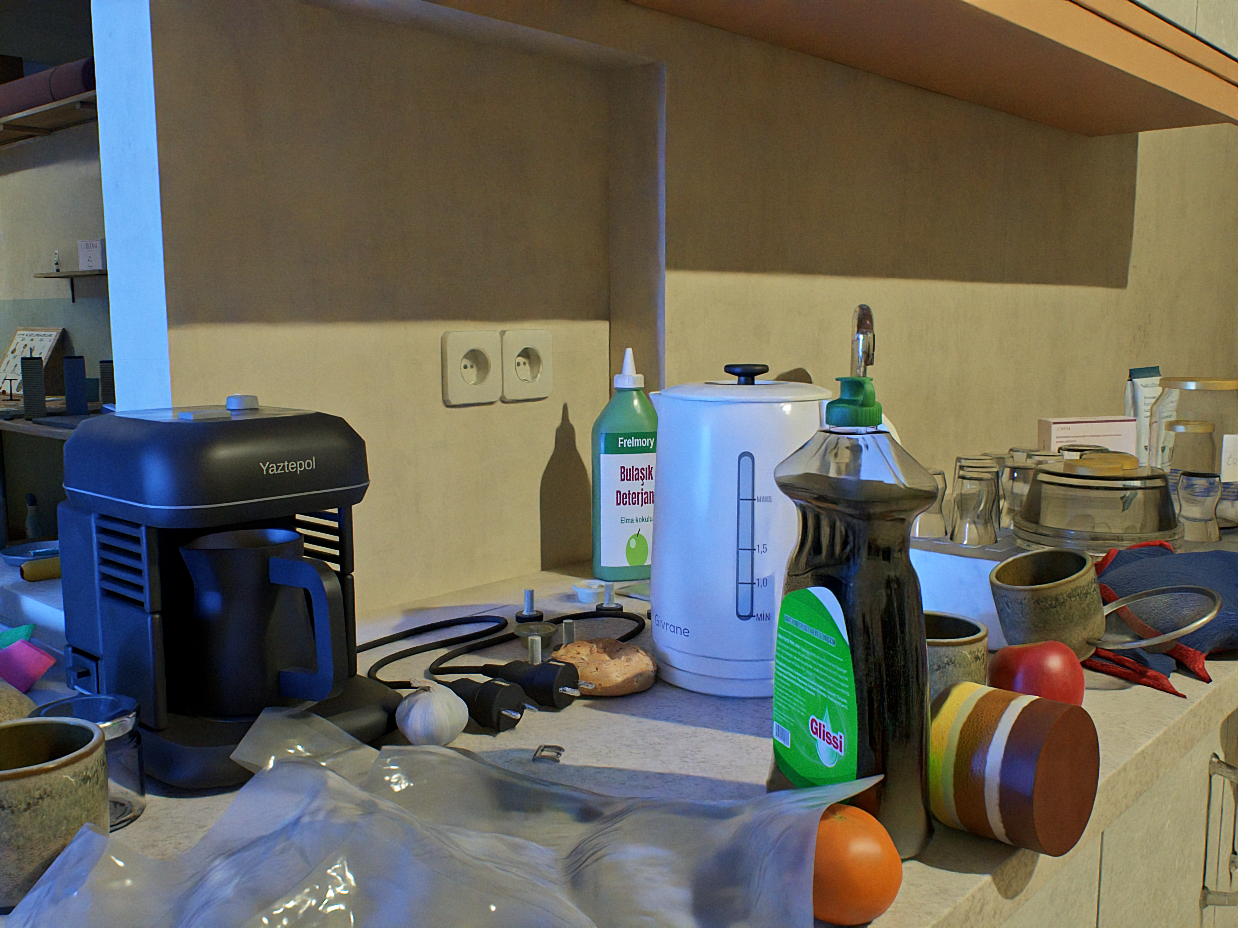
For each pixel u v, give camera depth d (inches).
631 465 51.68
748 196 58.32
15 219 203.72
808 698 26.19
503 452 52.21
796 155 61.15
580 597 48.64
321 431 31.81
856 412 25.05
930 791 26.23
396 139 46.40
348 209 45.01
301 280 43.74
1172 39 59.54
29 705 28.11
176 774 29.09
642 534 52.26
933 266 73.54
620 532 51.98
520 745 32.63
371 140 45.52
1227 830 43.46
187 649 32.35
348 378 45.70
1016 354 84.14
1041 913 29.70
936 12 52.09
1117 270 97.92
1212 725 37.54
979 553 57.58
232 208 41.40
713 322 57.09
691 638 36.76
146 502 29.27
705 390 36.33
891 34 56.20
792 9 51.46
